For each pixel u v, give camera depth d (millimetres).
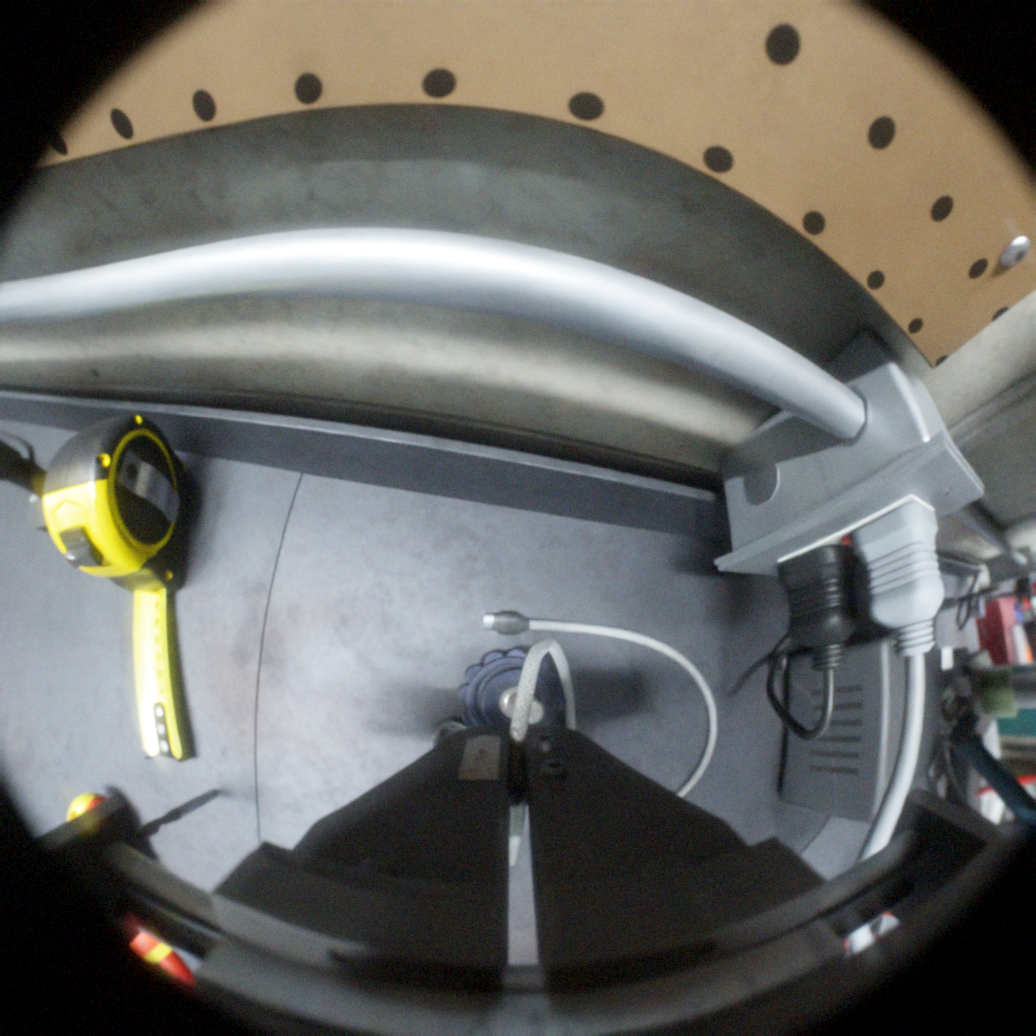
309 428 144
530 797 61
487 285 65
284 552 166
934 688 123
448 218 78
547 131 53
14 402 86
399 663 161
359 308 106
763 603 220
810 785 136
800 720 169
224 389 144
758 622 214
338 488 187
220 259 50
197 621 135
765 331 99
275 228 70
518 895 115
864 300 72
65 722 70
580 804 55
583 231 80
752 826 150
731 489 158
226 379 134
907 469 64
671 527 213
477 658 171
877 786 91
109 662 99
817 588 114
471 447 158
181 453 165
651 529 218
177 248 62
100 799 57
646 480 172
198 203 51
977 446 105
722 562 151
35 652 74
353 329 115
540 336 118
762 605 219
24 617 77
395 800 52
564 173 64
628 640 191
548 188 69
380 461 167
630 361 125
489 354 128
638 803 53
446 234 60
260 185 54
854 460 89
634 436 166
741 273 82
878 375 76
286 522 172
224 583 149
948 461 53
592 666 181
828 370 100
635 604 200
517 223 79
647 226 76
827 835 147
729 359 75
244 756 115
